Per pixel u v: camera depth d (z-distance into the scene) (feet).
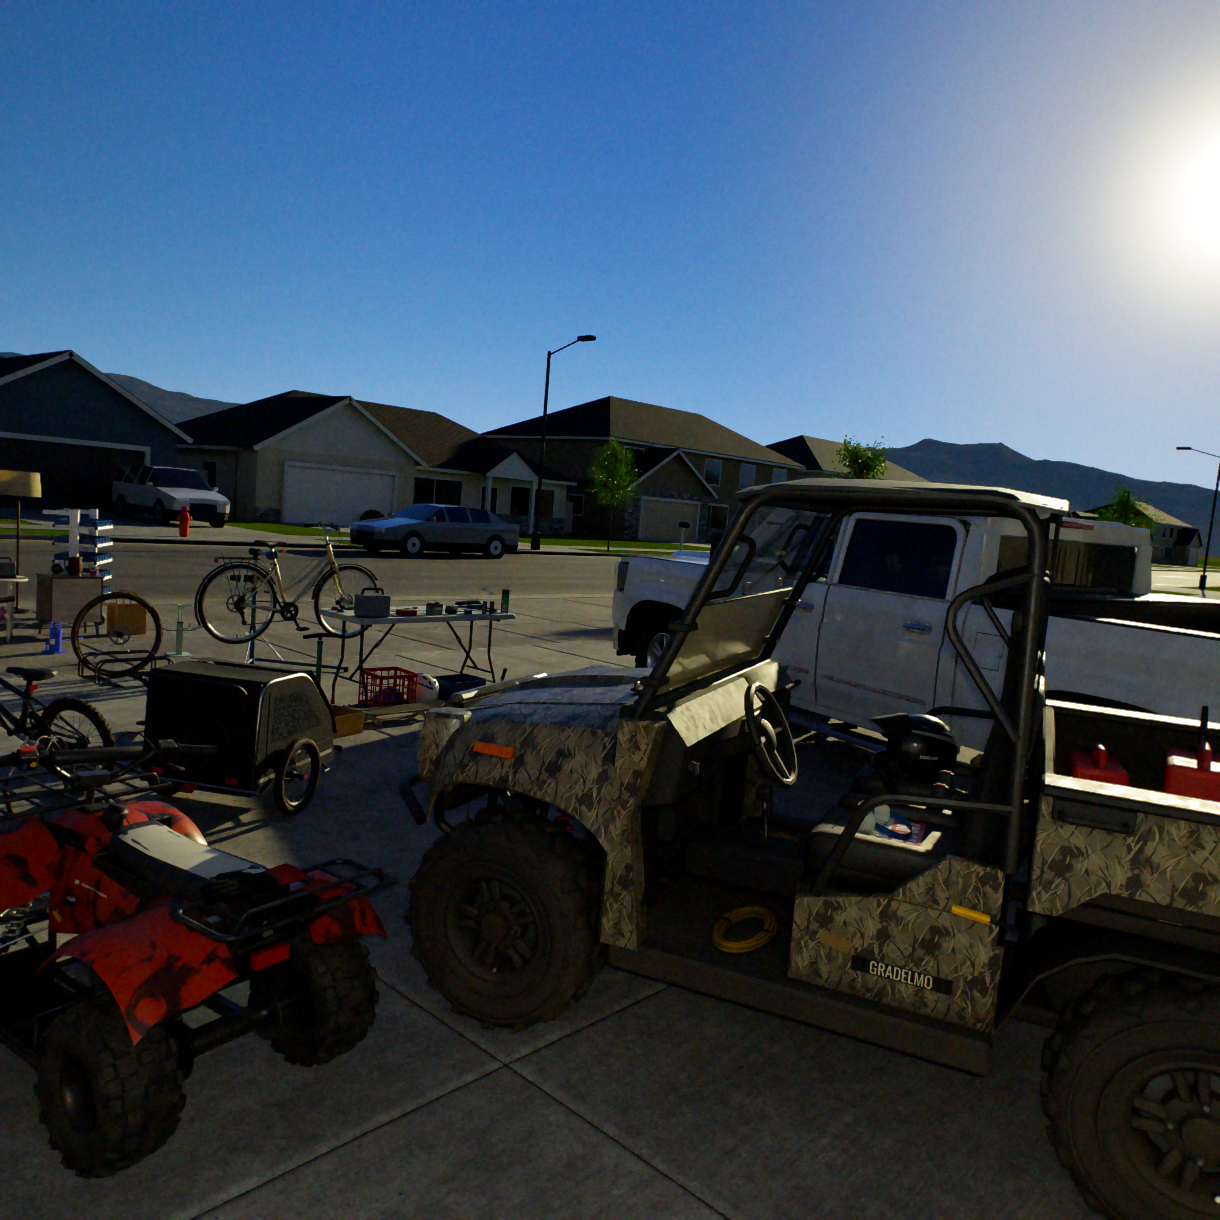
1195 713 15.096
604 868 9.652
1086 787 7.955
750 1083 9.659
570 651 36.852
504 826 10.064
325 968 8.997
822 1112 9.294
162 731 15.676
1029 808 17.557
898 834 9.305
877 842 8.893
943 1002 8.463
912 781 11.168
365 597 23.271
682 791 9.656
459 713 10.556
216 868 8.544
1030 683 8.068
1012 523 19.308
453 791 11.709
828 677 21.733
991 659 18.202
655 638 27.659
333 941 8.659
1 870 9.233
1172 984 7.800
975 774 12.158
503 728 10.152
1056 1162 8.884
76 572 31.319
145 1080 7.499
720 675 11.815
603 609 52.979
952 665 18.921
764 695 10.332
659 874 10.560
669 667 9.348
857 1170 8.518
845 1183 8.339
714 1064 9.934
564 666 33.336
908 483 8.836
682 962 9.148
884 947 8.638
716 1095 9.414
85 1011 7.683
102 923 8.862
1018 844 8.113
